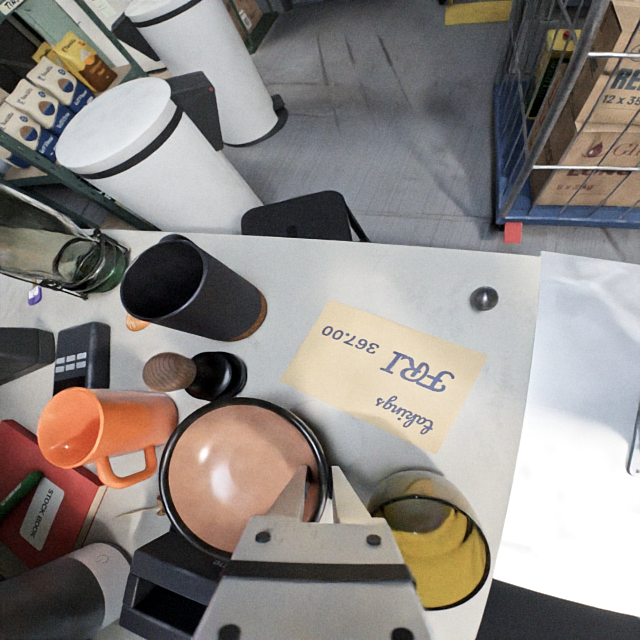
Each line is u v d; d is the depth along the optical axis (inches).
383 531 4.76
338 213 26.13
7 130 31.36
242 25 64.39
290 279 13.44
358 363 11.18
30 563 11.81
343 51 62.17
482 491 9.31
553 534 11.40
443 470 9.78
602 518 11.12
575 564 10.85
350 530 4.77
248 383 12.44
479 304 10.41
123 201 30.60
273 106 56.33
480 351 10.62
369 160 50.57
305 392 11.33
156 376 9.15
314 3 72.73
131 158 25.02
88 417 11.53
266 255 14.16
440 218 44.05
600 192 30.43
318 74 61.44
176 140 26.50
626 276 13.61
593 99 21.38
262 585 3.41
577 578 10.66
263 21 72.90
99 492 12.27
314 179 52.20
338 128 54.72
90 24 65.02
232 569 3.65
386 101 54.03
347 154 52.17
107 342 14.65
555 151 28.14
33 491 12.87
